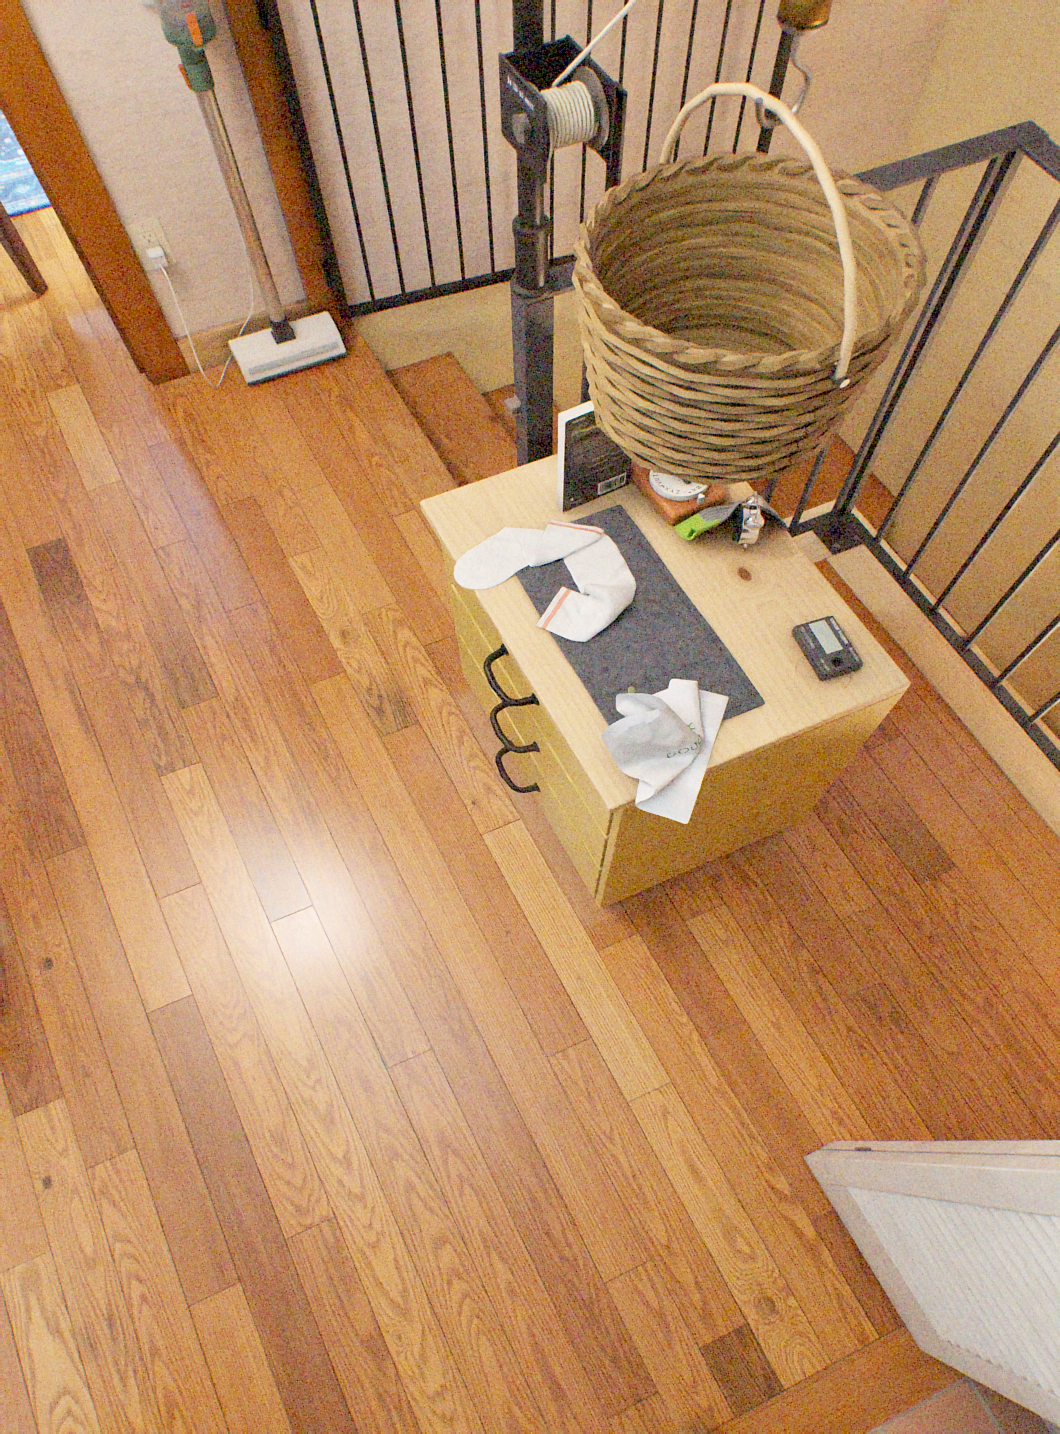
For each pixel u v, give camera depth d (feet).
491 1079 5.338
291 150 6.473
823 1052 5.382
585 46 6.789
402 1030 5.459
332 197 6.986
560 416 3.845
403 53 6.072
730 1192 5.075
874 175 4.081
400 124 6.725
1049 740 5.921
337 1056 5.400
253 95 6.074
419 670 6.501
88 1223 5.043
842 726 4.119
